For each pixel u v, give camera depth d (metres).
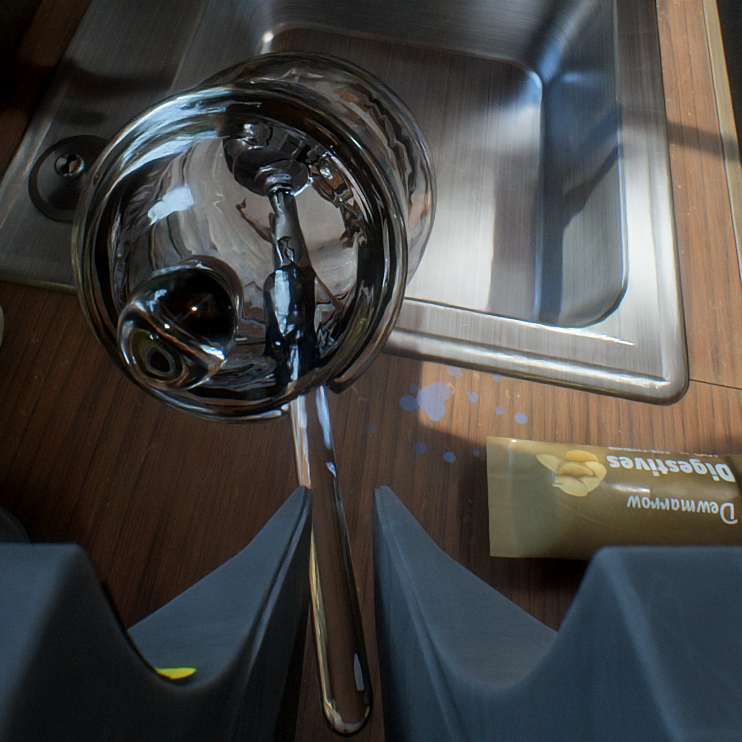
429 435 0.415
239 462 0.401
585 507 0.349
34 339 0.430
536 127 0.734
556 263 0.613
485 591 0.073
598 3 0.643
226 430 0.409
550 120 0.720
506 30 0.743
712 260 0.487
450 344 0.441
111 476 0.393
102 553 0.373
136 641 0.060
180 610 0.068
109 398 0.415
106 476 0.393
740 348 0.454
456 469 0.406
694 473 0.364
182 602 0.070
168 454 0.401
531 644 0.060
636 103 0.553
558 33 0.713
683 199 0.511
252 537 0.381
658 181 0.514
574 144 0.632
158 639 0.060
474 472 0.405
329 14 0.770
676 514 0.350
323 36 0.782
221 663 0.054
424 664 0.061
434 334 0.445
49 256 0.457
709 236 0.496
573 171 0.620
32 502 0.384
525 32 0.740
